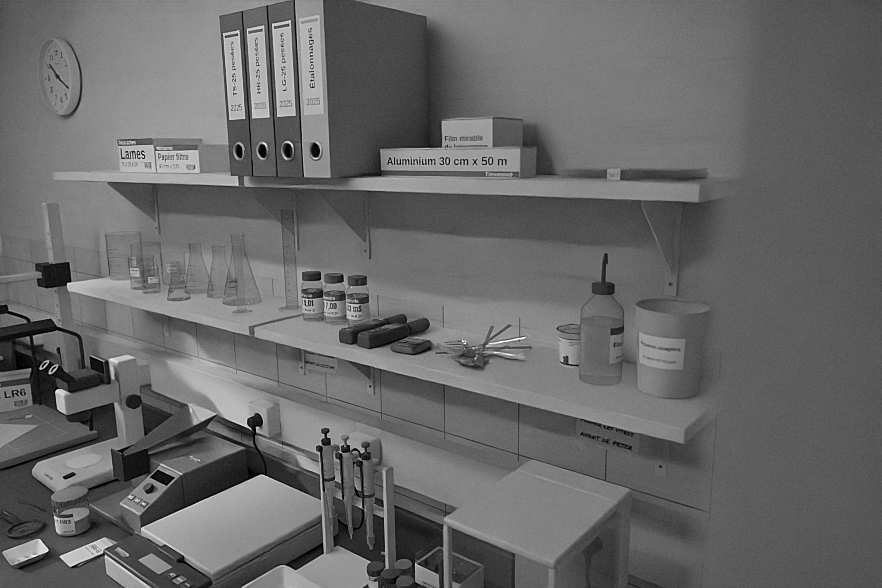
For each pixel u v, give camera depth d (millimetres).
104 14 2212
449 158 1215
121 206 2345
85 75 2352
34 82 2601
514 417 1457
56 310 2379
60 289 2358
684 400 1074
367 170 1337
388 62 1349
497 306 1438
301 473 1893
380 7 1316
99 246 2491
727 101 1095
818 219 106
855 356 106
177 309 1752
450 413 1568
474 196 1429
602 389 1128
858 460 108
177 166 1772
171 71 2032
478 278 1457
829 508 112
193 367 2145
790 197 108
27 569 1590
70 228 2613
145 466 1846
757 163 110
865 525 109
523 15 1292
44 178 2682
